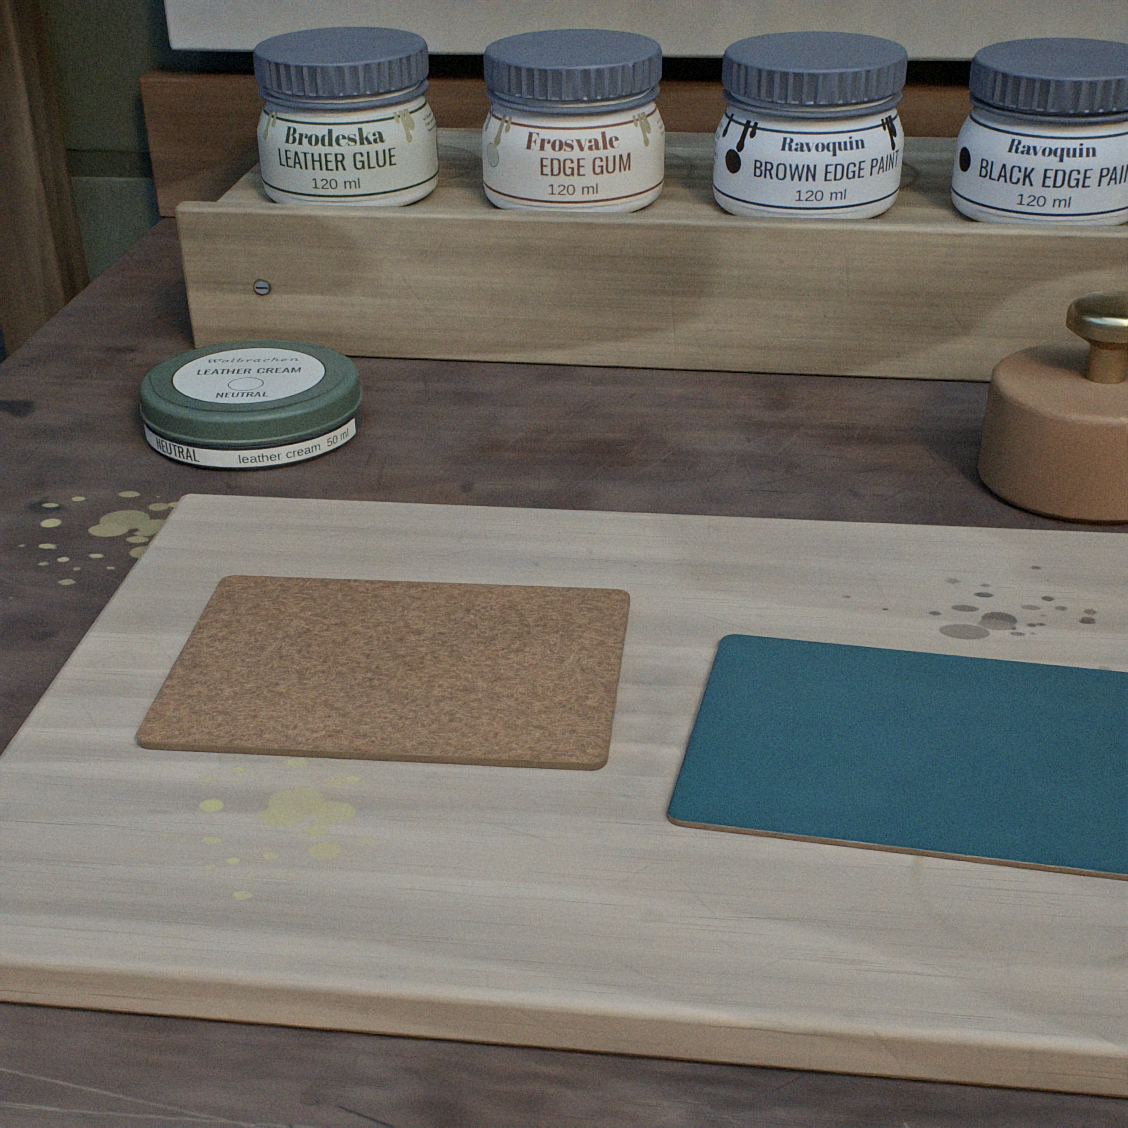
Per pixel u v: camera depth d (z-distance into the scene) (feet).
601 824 1.297
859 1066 1.131
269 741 1.385
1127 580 1.584
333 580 1.604
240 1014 1.187
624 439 1.986
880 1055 1.122
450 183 2.313
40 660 1.612
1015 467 1.788
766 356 2.118
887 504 1.832
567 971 1.162
